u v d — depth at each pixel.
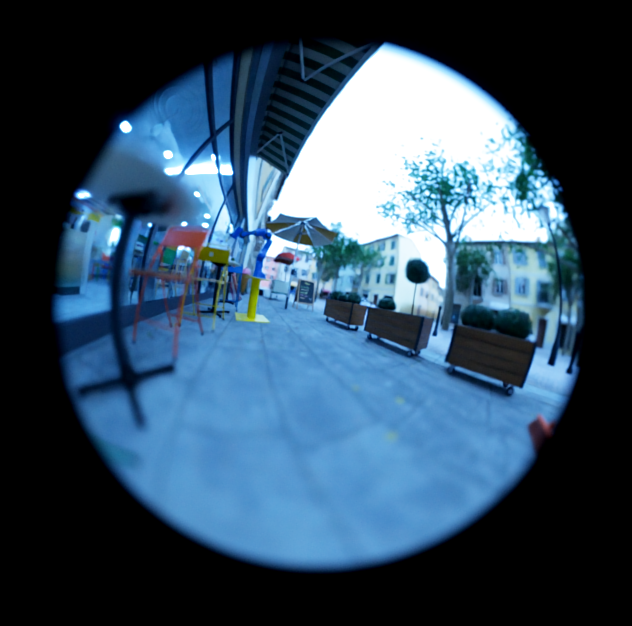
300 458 0.234
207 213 3.764
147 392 0.163
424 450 0.205
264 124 0.848
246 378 0.588
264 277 1.902
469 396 0.416
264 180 4.384
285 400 0.511
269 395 0.516
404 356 1.303
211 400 0.351
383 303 1.762
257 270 1.824
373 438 0.326
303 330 1.838
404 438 0.295
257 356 0.859
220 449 0.174
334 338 1.719
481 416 0.205
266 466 0.178
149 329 0.518
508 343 0.320
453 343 0.825
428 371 0.907
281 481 0.140
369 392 0.651
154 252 0.721
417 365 1.052
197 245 0.611
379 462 0.211
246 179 1.902
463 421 0.251
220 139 0.806
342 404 0.540
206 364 0.560
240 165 1.464
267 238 1.802
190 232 0.594
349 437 0.339
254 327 1.494
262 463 0.185
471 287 7.806
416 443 0.252
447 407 0.405
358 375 0.847
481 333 0.586
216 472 0.094
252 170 1.844
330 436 0.343
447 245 5.667
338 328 2.389
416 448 0.227
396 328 1.476
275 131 1.002
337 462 0.228
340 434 0.355
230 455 0.170
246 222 4.085
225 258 1.161
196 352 0.619
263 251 1.781
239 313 1.955
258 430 0.308
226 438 0.224
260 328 1.522
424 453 0.190
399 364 1.079
